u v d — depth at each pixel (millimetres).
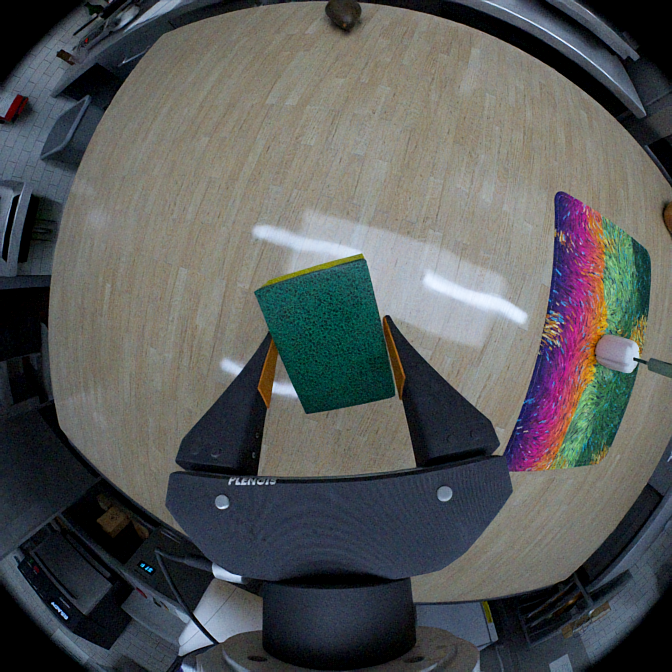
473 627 588
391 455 329
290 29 237
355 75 252
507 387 298
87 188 327
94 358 377
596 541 320
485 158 256
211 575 780
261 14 227
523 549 339
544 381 289
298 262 305
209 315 328
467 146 256
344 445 334
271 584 52
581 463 297
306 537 64
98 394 390
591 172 224
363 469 337
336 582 53
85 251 346
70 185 769
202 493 75
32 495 412
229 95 274
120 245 332
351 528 66
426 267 289
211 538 62
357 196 285
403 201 280
